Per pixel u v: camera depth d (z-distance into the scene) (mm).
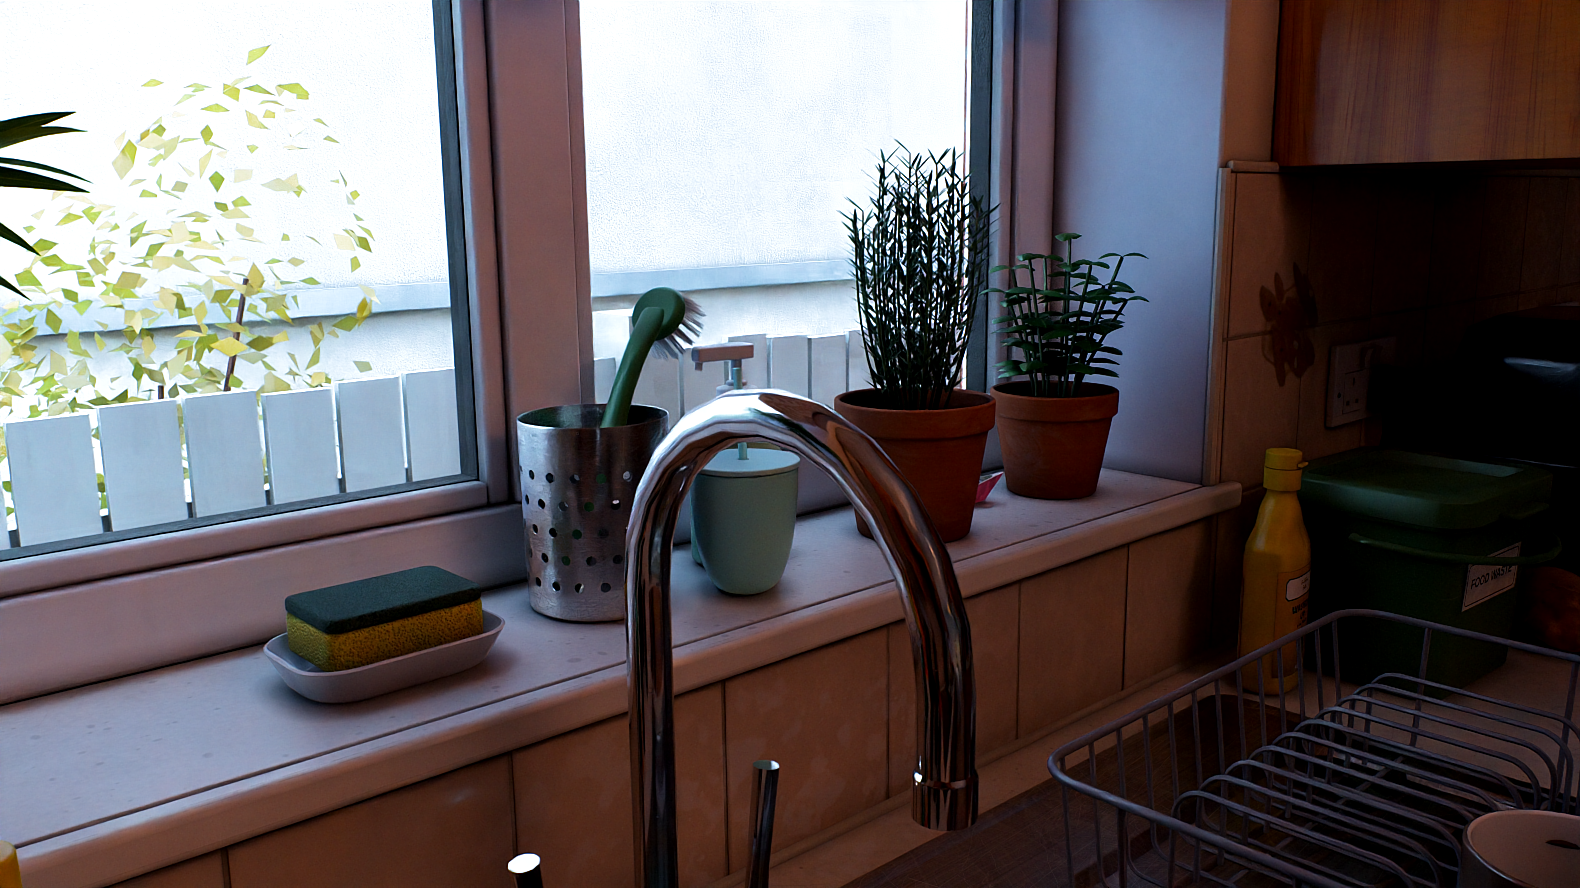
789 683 835
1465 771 926
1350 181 1293
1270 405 1240
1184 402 1192
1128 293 1221
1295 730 844
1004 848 856
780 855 849
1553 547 1089
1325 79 1142
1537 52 1014
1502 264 1616
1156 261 1194
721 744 801
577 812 731
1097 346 1097
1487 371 1307
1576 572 1271
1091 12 1209
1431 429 1529
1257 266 1186
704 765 794
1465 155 1064
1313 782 743
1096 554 1068
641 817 622
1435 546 1064
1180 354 1188
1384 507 1079
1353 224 1311
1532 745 791
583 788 732
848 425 491
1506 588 1146
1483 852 642
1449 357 1536
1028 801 921
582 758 729
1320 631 1159
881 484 472
